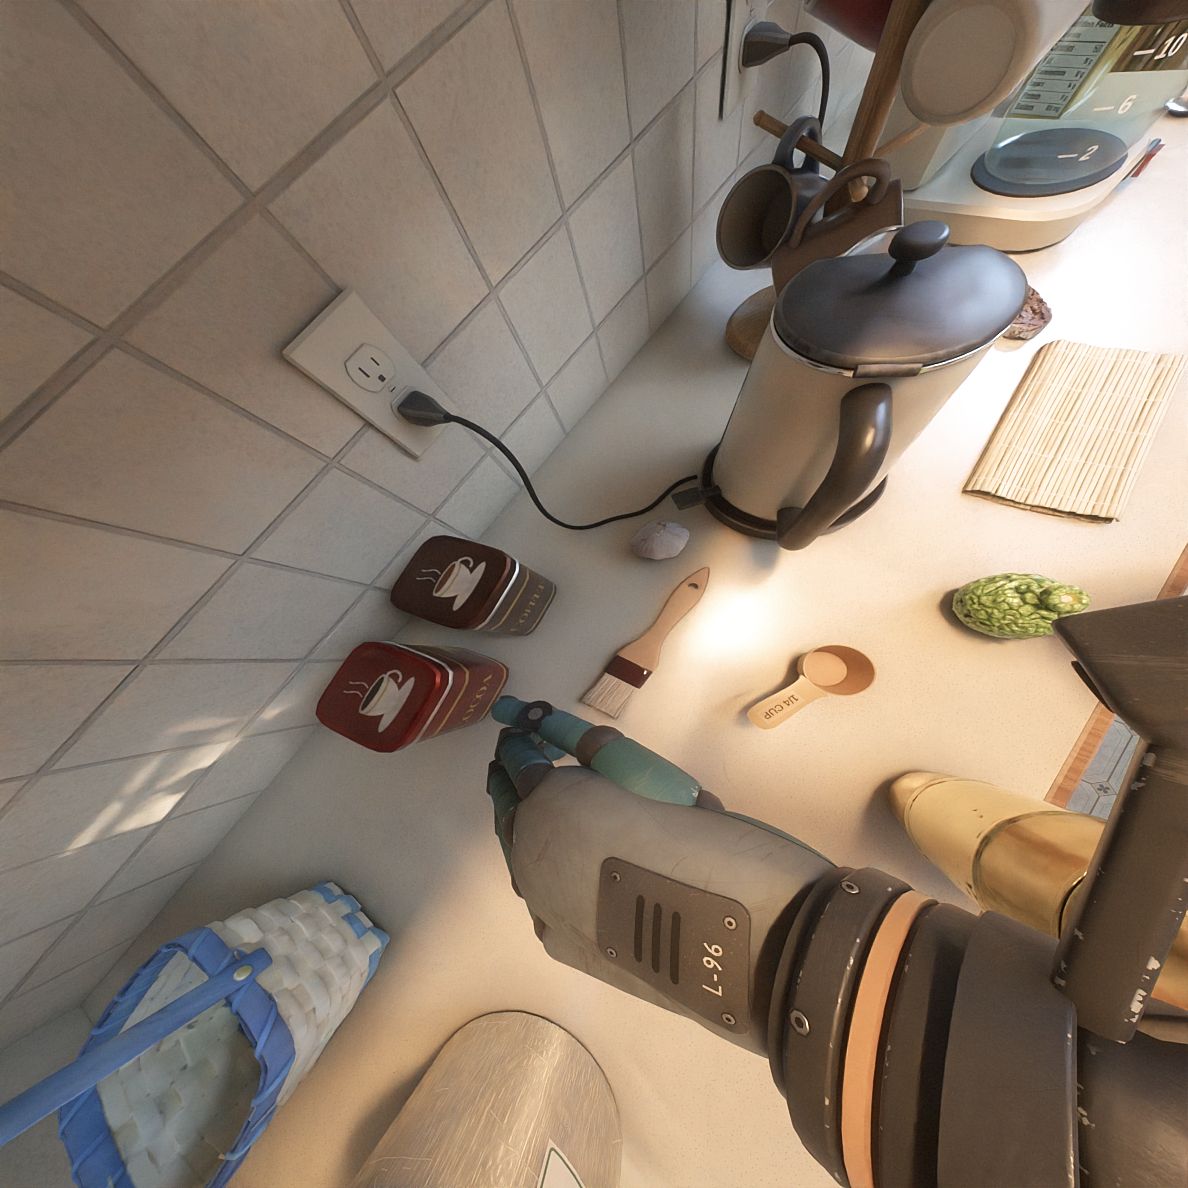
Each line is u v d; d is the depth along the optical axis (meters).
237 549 0.254
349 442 0.271
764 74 0.385
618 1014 0.297
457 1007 0.320
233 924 0.289
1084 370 0.365
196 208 0.163
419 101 0.198
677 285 0.480
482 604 0.291
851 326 0.188
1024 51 0.207
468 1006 0.318
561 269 0.328
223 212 0.169
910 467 0.380
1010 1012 0.056
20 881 0.268
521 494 0.466
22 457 0.165
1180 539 0.316
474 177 0.238
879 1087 0.059
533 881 0.116
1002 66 0.217
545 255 0.308
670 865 0.098
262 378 0.213
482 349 0.313
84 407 0.170
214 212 0.167
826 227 0.308
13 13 0.116
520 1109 0.241
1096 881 0.057
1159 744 0.054
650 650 0.368
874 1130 0.057
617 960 0.098
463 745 0.386
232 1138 0.270
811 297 0.199
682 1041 0.284
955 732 0.308
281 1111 0.322
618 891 0.100
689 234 0.439
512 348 0.336
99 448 0.181
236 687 0.314
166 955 0.273
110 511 0.196
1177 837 0.052
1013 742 0.298
